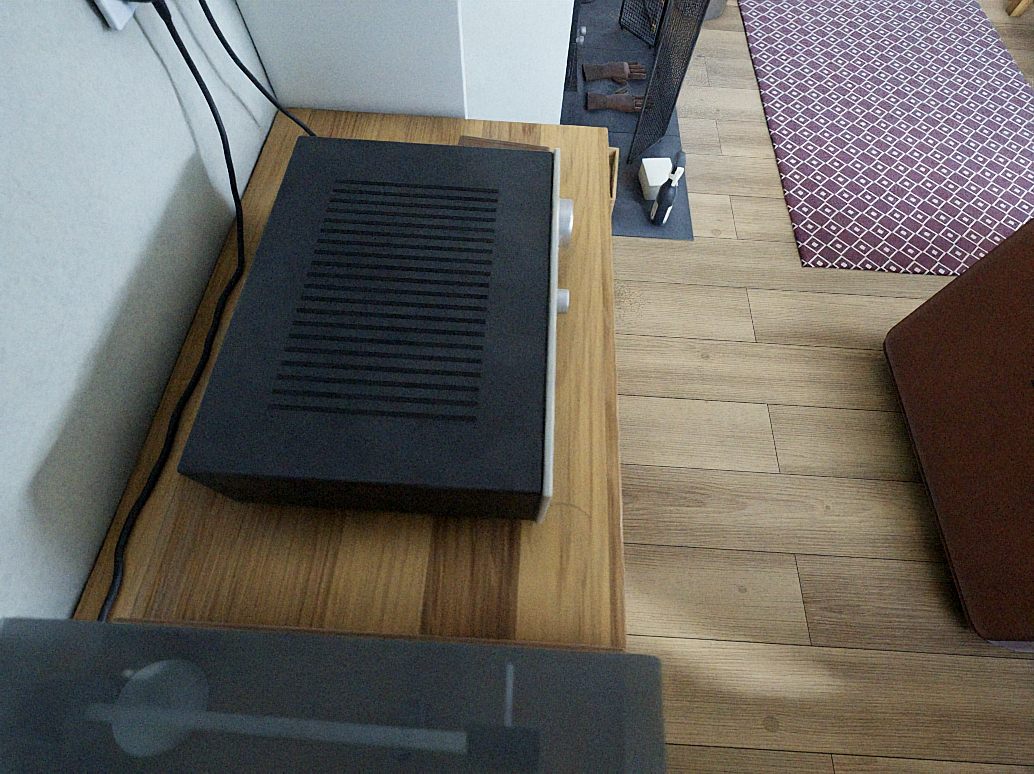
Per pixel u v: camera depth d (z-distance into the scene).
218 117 0.479
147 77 0.429
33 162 0.335
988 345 1.025
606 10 2.084
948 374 1.116
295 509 0.425
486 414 0.360
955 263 1.535
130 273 0.424
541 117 1.176
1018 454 0.950
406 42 0.573
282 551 0.410
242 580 0.400
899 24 2.105
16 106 0.322
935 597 1.113
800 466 1.238
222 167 0.542
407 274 0.413
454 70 0.598
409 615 0.392
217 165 0.533
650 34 2.018
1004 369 0.989
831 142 1.763
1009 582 0.954
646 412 1.289
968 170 1.721
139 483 0.431
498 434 0.354
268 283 0.405
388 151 0.476
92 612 0.386
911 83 1.928
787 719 1.003
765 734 0.990
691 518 1.173
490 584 0.404
